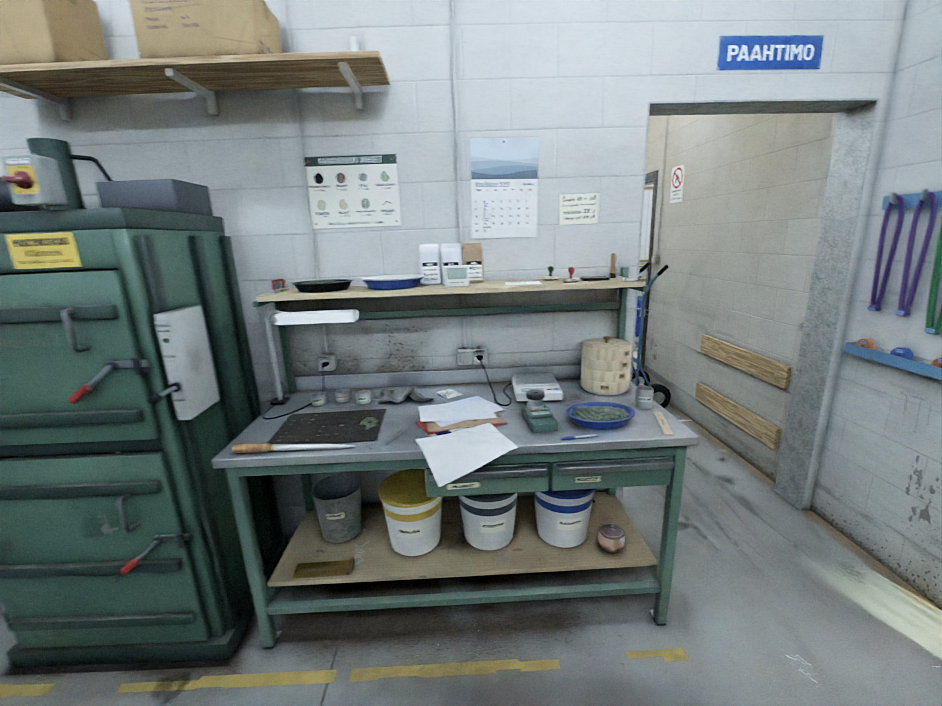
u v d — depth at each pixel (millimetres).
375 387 2094
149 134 1790
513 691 1495
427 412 1756
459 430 1590
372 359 2083
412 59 1754
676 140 3654
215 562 1597
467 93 1794
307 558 1864
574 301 2043
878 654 1563
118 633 1599
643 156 1884
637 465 1491
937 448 1730
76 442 1420
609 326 2082
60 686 1552
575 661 1593
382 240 1938
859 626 1679
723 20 1755
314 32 1716
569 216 1937
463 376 2095
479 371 2091
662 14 1742
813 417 2283
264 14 1531
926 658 1537
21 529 1468
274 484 2241
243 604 1805
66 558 1505
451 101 1800
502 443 1475
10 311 1252
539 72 1783
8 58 1450
